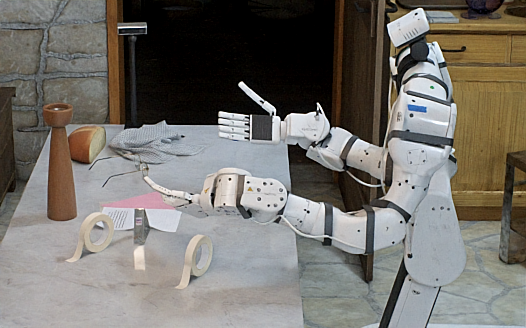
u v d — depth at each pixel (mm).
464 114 5313
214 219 3463
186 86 7315
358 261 5111
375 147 3572
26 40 5680
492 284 4929
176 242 3316
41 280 3095
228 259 3222
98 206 3538
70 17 5650
